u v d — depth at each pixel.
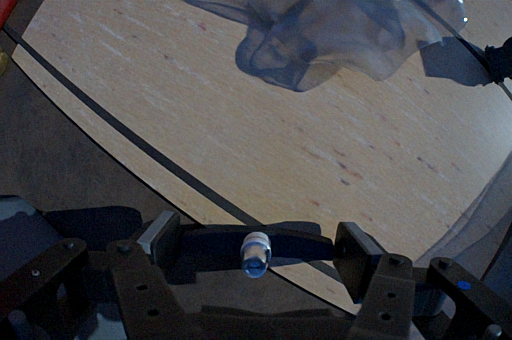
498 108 0.123
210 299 0.137
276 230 0.124
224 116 0.133
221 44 0.132
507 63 0.104
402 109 0.128
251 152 0.132
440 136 0.127
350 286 0.097
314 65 0.130
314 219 0.132
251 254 0.095
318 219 0.132
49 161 0.141
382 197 0.130
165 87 0.134
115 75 0.135
